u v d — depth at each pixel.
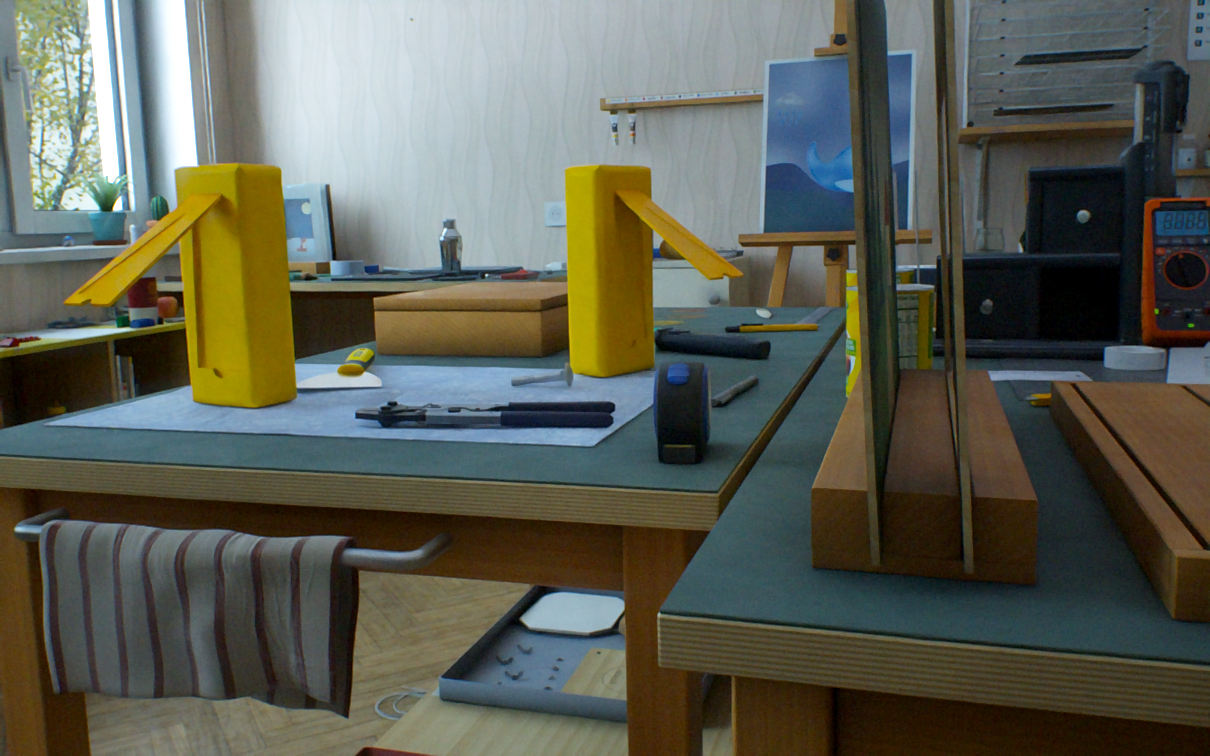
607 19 3.420
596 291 1.087
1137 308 1.128
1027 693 0.415
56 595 0.742
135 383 2.985
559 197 3.552
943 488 0.494
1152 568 0.474
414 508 0.715
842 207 2.794
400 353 1.353
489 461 0.744
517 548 0.740
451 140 3.640
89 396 2.875
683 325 1.639
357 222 3.791
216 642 0.699
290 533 0.794
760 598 0.467
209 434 0.869
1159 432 0.659
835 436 0.612
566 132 3.513
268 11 3.777
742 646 0.447
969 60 3.096
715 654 0.452
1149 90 1.345
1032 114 2.954
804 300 3.357
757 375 1.110
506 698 1.577
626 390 1.024
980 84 2.982
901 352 0.920
